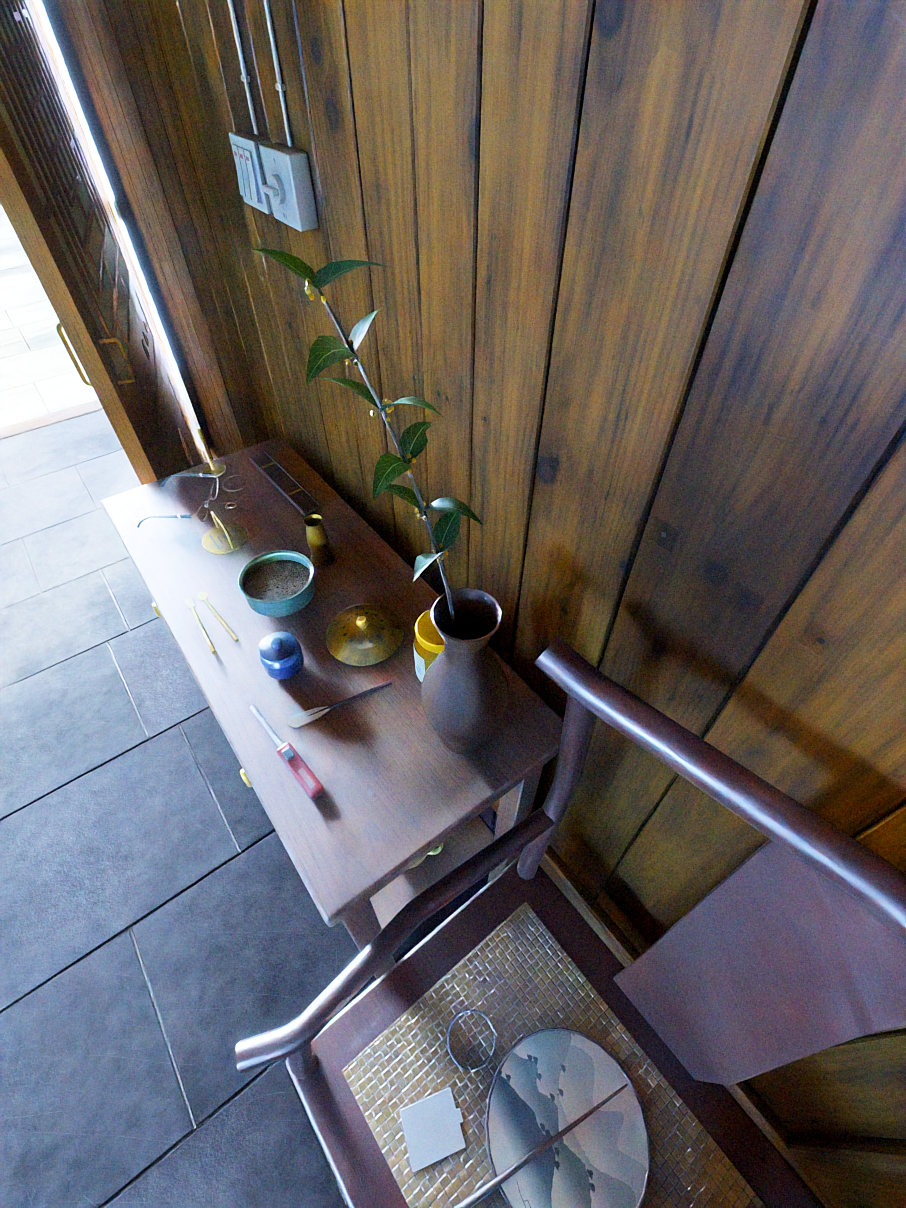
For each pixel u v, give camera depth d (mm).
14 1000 1253
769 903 516
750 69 331
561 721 812
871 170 308
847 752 489
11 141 865
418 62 527
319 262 855
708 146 366
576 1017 832
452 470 814
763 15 315
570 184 462
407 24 520
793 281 362
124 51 1108
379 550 1053
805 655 479
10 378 3182
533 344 573
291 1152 1089
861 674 446
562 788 743
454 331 665
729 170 363
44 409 2952
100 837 1489
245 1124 1116
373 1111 765
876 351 343
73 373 3217
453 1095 775
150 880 1418
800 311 366
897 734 444
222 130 919
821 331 362
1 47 974
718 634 547
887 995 451
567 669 550
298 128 738
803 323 368
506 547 792
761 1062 604
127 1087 1154
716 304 414
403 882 1207
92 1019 1230
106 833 1496
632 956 1055
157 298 1790
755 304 386
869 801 494
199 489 1180
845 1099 729
